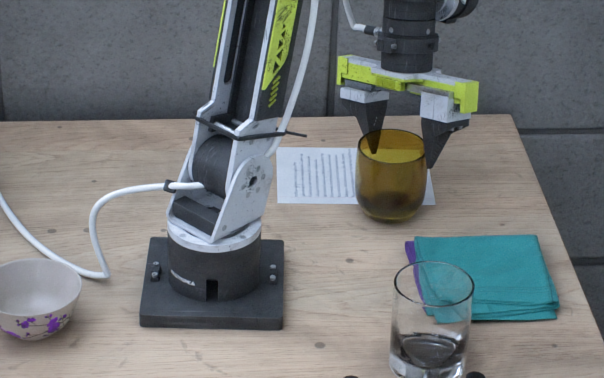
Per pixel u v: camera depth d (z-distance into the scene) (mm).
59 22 1916
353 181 1849
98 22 1921
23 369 1531
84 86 1963
